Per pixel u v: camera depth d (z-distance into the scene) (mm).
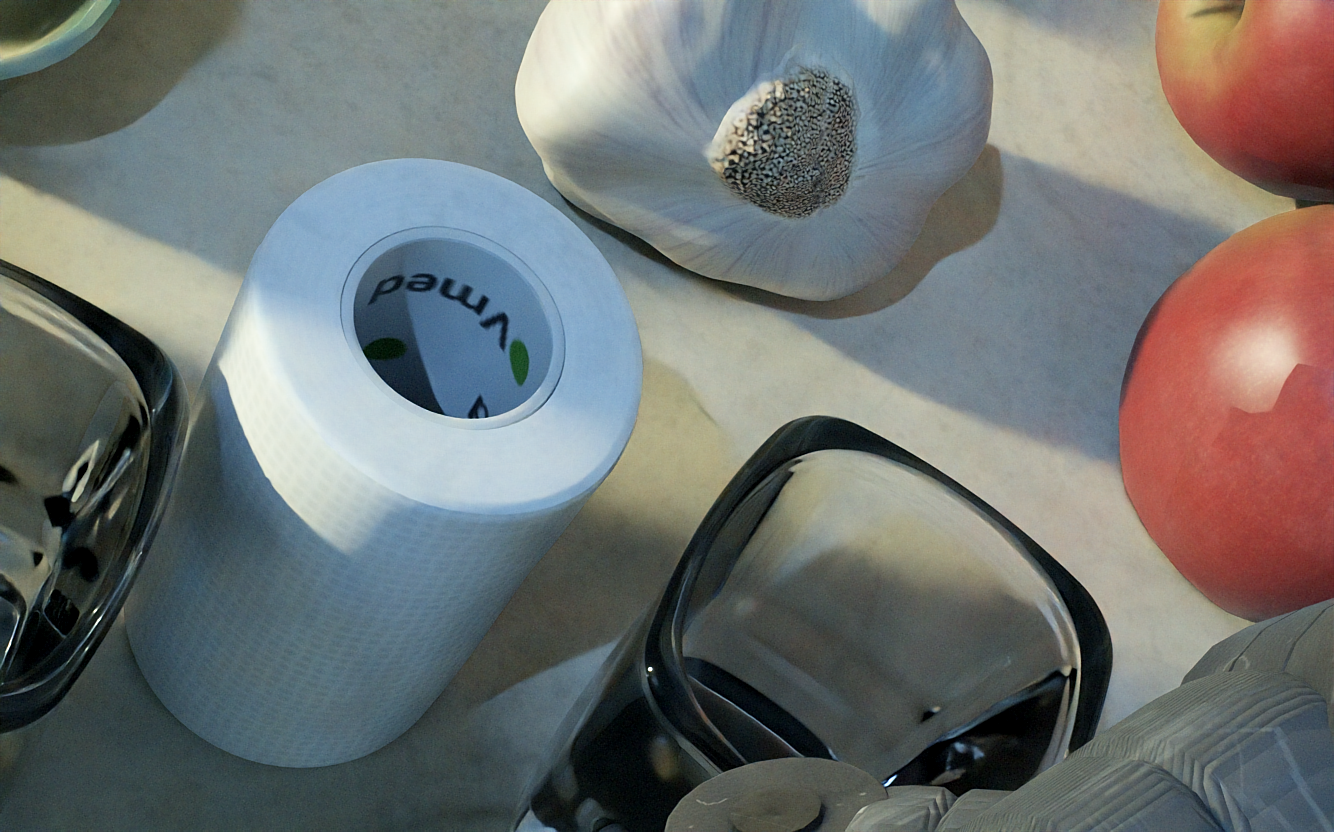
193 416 267
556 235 260
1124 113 414
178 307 326
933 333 374
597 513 335
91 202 329
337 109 352
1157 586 366
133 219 330
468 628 273
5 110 331
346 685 276
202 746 297
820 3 330
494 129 362
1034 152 402
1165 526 349
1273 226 347
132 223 330
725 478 346
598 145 324
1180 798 102
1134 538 369
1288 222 345
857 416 361
